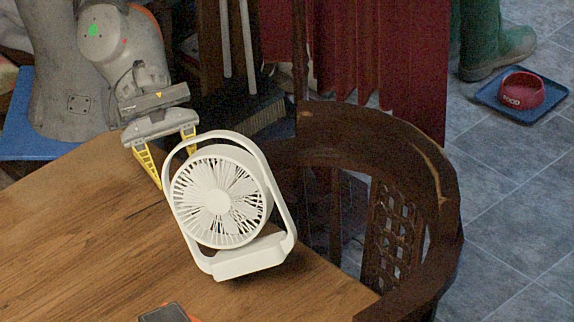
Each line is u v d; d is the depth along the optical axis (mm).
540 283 4069
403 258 3255
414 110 4178
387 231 3266
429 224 3052
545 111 4576
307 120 3179
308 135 3204
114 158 3298
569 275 4087
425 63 4084
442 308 4013
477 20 4589
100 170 3270
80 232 3130
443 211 2977
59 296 2996
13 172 4288
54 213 3174
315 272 3023
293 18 3923
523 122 4551
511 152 4465
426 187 3090
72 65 3522
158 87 2913
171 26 4315
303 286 2995
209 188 2804
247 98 4685
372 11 4255
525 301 4022
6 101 4028
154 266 3050
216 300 2975
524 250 4163
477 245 4183
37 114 3633
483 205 4301
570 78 4713
